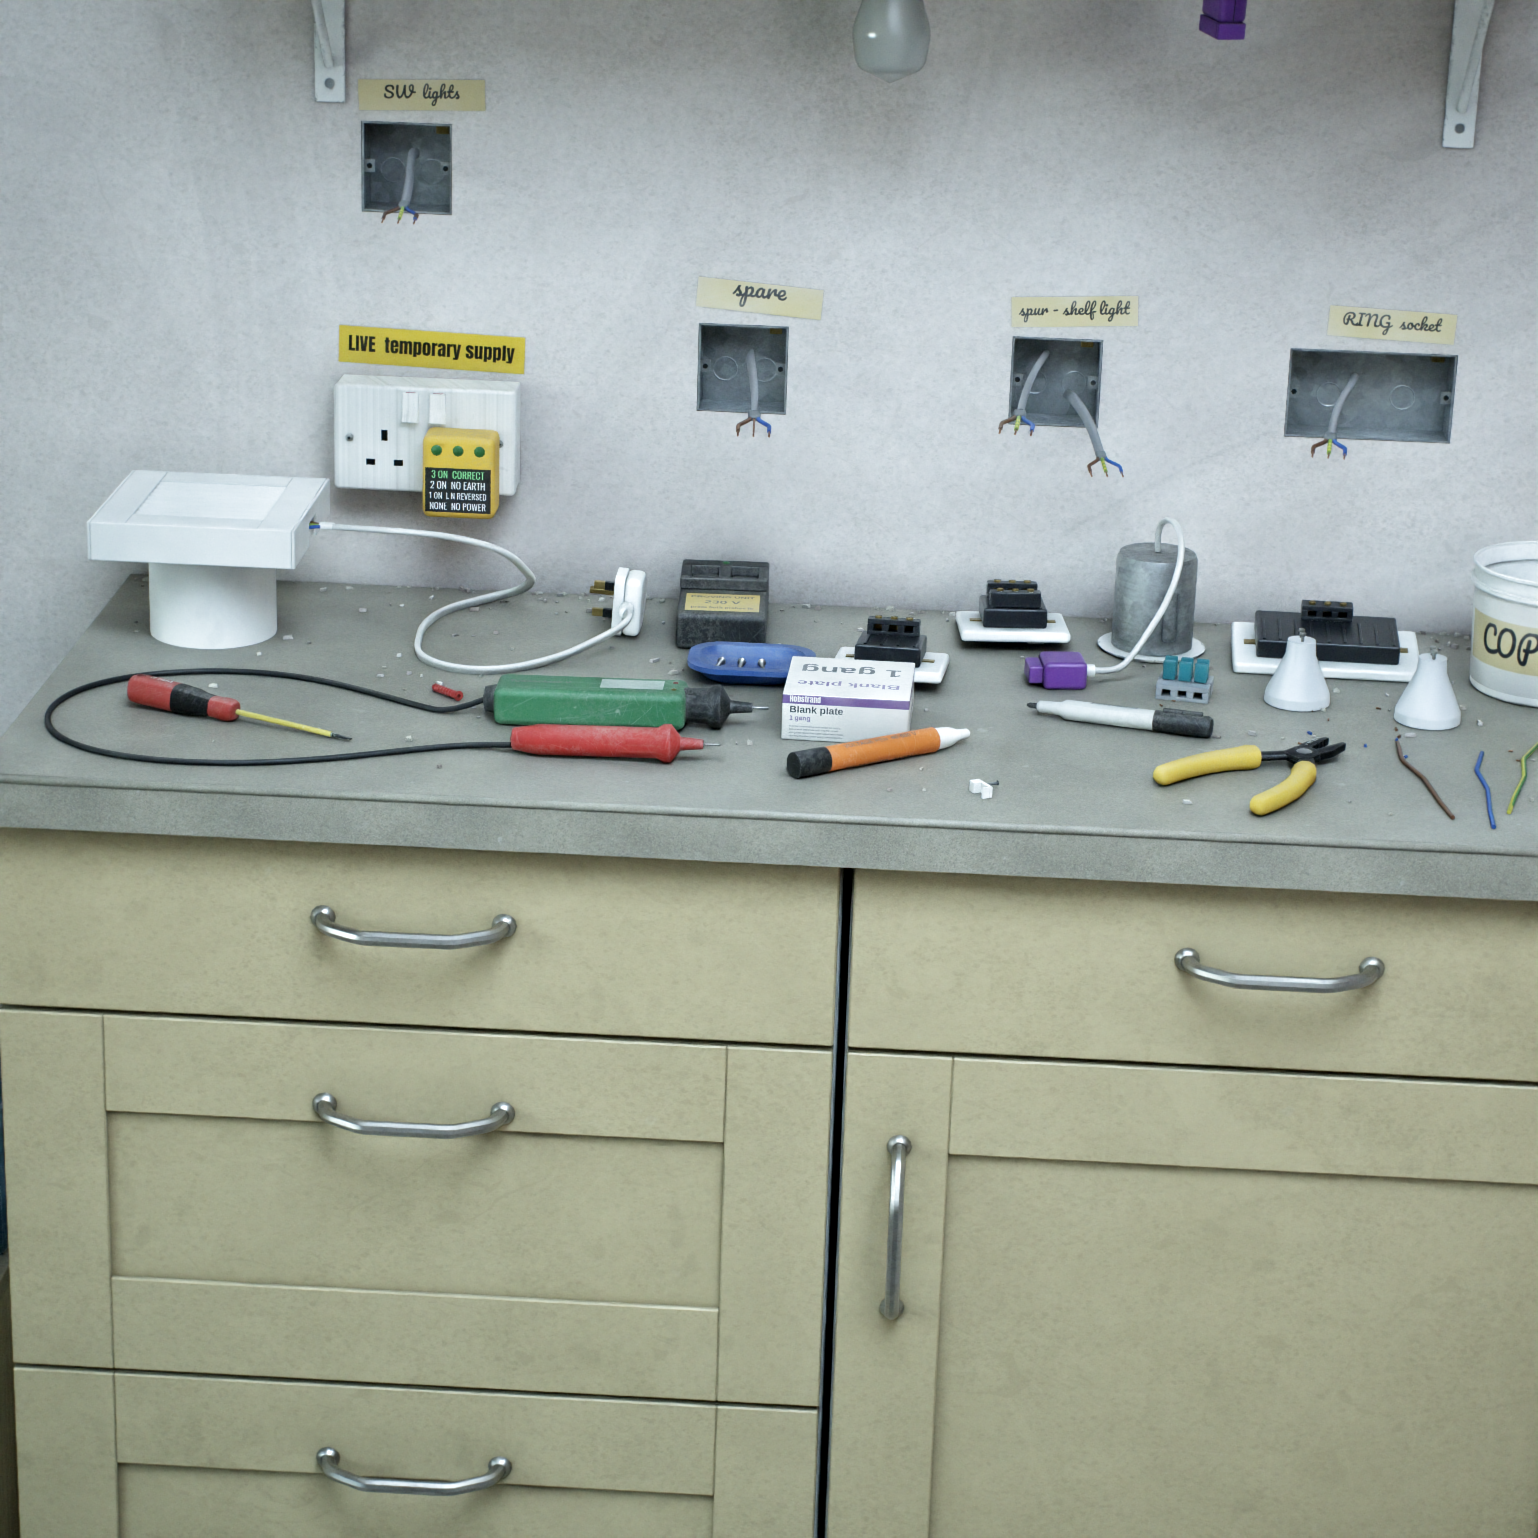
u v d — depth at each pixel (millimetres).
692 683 2773
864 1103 2596
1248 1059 2569
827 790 2554
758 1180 2620
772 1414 2681
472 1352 2678
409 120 2874
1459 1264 2618
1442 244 2863
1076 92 2840
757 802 2526
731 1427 2686
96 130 2890
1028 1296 2644
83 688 2706
